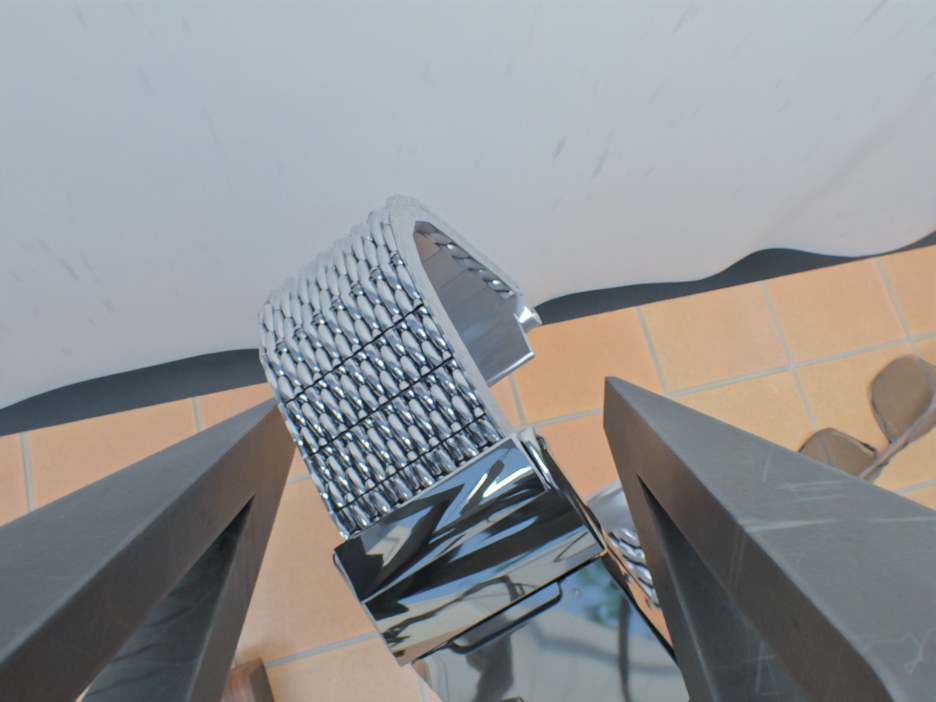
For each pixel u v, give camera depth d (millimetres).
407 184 275
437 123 242
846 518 74
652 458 102
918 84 307
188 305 363
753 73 276
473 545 106
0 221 257
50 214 261
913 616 59
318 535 414
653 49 235
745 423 467
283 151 243
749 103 296
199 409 425
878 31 267
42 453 408
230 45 195
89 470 408
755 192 379
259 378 747
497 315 165
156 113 220
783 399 475
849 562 67
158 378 674
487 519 104
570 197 320
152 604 84
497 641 108
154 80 206
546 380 458
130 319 361
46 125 217
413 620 110
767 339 486
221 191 265
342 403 114
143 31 188
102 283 319
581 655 107
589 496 163
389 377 112
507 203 304
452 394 108
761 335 486
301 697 390
